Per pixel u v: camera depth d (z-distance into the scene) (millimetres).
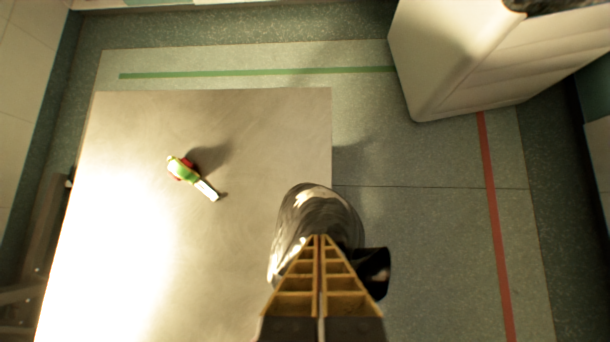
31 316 1575
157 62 1926
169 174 679
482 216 1457
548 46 974
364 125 1651
